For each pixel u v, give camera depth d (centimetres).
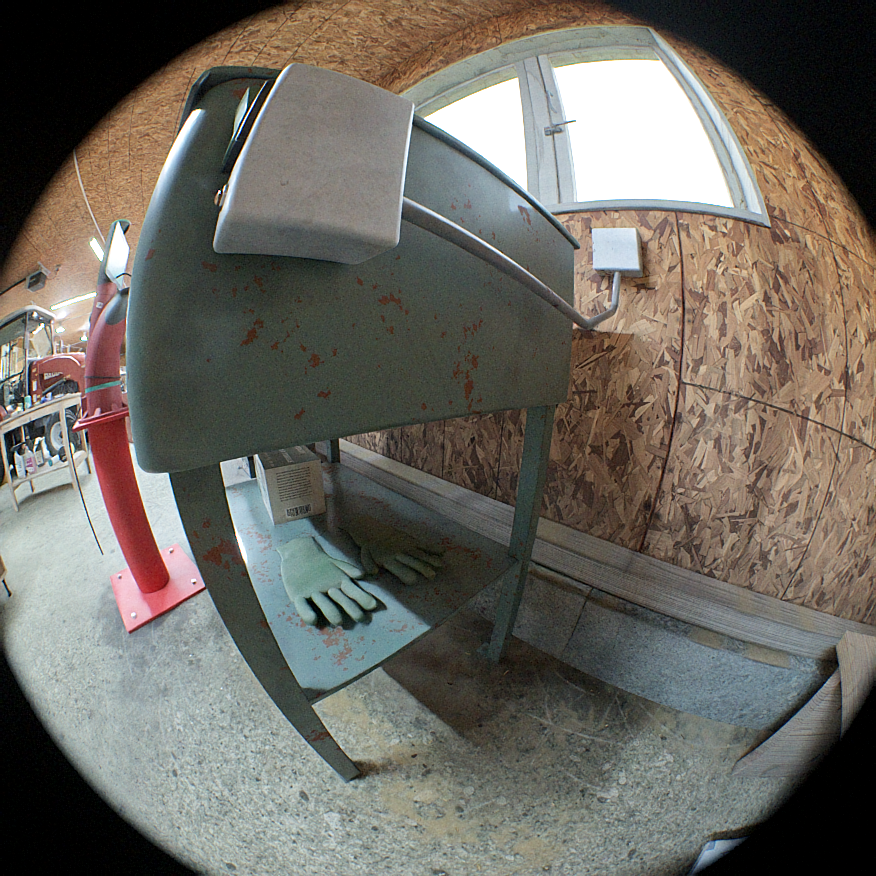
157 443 10.4
